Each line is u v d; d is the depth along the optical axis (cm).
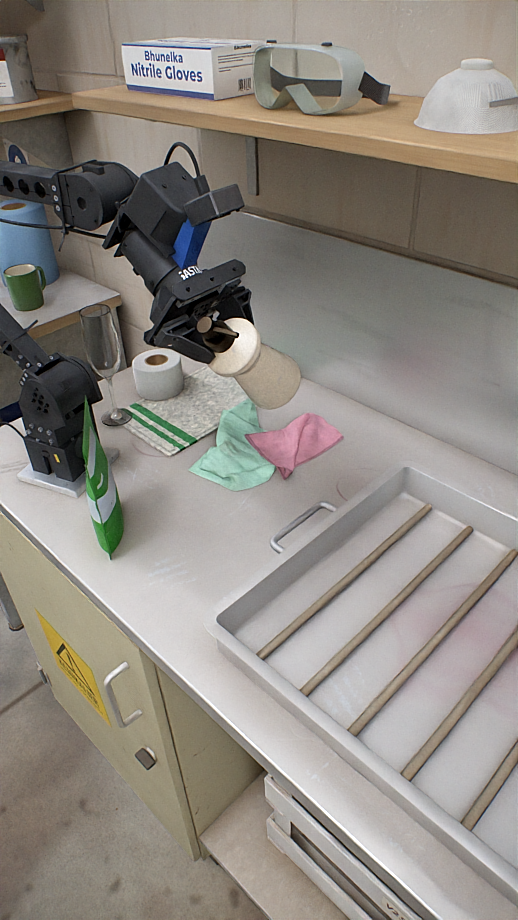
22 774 155.5
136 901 133.0
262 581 78.5
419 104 81.1
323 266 110.5
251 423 112.7
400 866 57.9
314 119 74.4
